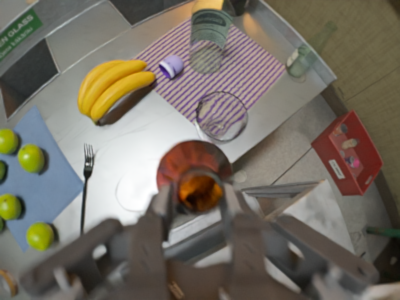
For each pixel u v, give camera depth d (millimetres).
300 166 1387
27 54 486
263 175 1357
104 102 377
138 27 512
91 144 419
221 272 65
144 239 74
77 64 480
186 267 68
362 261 56
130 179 438
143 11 689
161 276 56
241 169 1354
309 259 71
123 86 387
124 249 92
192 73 491
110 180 434
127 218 422
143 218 97
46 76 634
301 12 1158
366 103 1152
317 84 517
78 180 427
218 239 1025
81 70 477
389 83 884
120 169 440
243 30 532
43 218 402
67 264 62
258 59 513
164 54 497
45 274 54
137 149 451
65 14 514
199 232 1081
